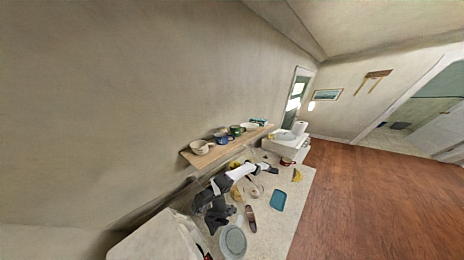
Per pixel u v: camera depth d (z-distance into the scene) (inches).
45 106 9.06
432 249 29.86
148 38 11.43
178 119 17.93
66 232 13.47
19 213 10.65
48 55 8.20
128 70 11.46
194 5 12.84
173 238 12.56
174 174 22.90
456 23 33.66
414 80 50.97
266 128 29.25
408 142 79.62
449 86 77.98
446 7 25.11
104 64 10.20
